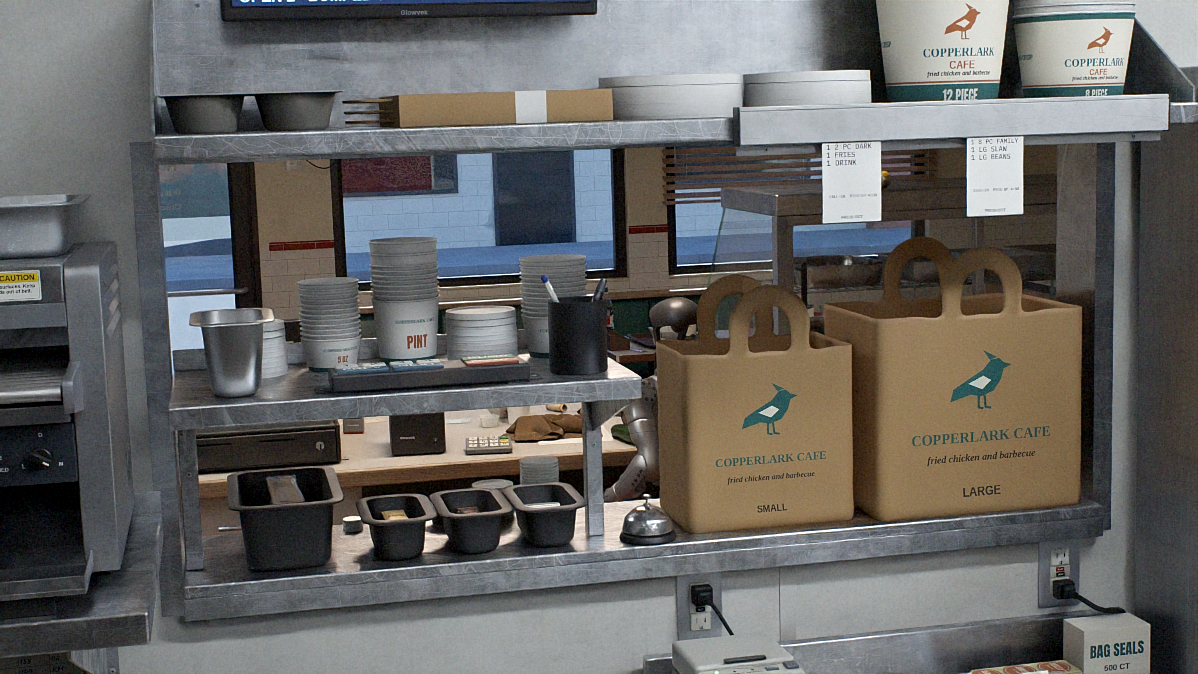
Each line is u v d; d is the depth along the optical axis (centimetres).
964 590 261.2
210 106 203.2
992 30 226.8
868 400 255.7
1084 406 264.8
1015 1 236.6
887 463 253.1
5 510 200.6
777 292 248.6
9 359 205.4
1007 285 254.0
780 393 250.8
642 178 829.0
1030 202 469.3
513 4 224.2
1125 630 251.7
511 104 208.5
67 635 183.4
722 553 247.8
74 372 185.7
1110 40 230.8
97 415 193.2
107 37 222.8
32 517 200.1
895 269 274.4
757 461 251.3
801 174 842.4
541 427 465.8
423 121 206.4
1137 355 262.7
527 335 242.8
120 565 196.2
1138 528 261.4
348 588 236.0
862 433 259.0
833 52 244.9
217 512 427.3
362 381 216.0
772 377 250.2
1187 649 249.8
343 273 807.2
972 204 219.9
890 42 230.3
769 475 252.1
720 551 247.7
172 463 231.6
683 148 830.8
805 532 250.4
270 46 227.2
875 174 216.3
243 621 236.8
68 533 198.5
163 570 233.2
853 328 260.1
